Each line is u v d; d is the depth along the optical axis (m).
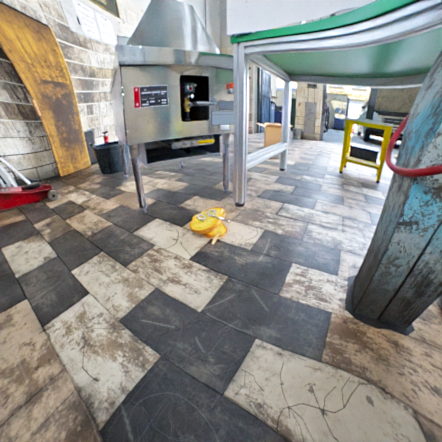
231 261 0.634
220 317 0.450
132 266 0.603
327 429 0.242
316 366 0.323
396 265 0.329
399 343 0.342
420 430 0.247
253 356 0.358
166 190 1.190
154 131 0.762
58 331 0.369
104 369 0.311
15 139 1.381
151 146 1.333
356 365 0.313
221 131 0.927
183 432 0.240
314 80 1.133
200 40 0.751
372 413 0.256
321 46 0.518
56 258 0.605
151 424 0.247
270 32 0.564
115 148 1.498
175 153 1.109
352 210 0.941
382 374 0.297
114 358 0.333
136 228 0.808
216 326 0.428
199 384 0.304
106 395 0.275
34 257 0.600
